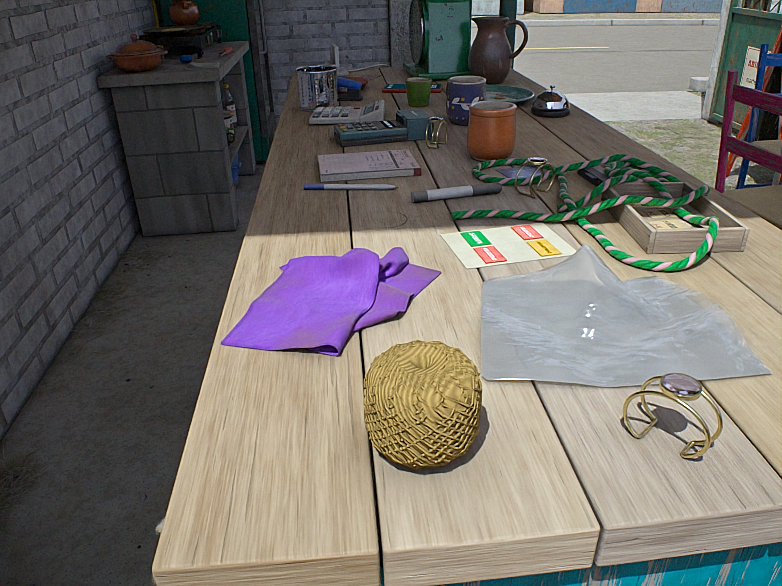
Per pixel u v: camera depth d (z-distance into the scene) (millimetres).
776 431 441
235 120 3688
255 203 888
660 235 698
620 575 430
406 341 561
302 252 735
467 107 1233
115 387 1989
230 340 567
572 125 1252
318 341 546
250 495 402
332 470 421
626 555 388
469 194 883
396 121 1196
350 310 596
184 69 2746
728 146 2137
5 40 1911
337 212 848
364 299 619
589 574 426
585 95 5959
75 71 2454
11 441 1763
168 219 3058
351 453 436
